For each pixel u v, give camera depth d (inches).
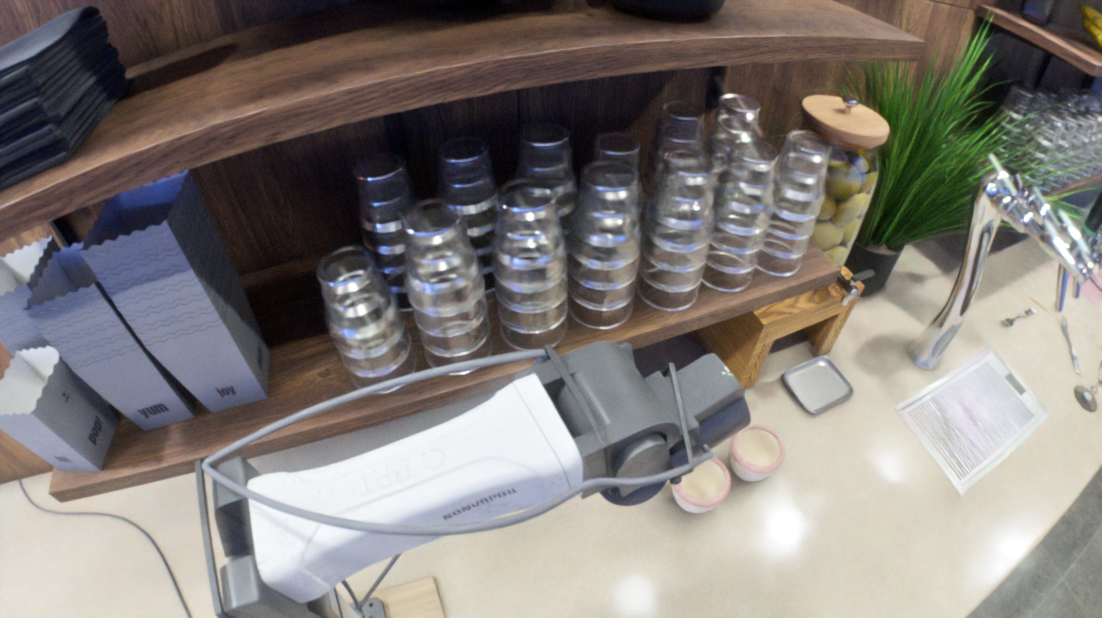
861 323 37.72
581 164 28.53
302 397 19.88
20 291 14.32
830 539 25.97
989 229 26.37
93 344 14.61
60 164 10.24
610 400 11.15
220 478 9.42
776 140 32.07
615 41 12.80
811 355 35.72
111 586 23.71
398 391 20.05
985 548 23.74
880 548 25.11
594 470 10.97
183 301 15.10
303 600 9.90
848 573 24.38
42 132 9.47
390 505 9.83
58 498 16.35
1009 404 30.95
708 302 23.00
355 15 16.82
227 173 21.67
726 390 13.10
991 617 46.92
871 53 15.38
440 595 25.14
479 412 11.28
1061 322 36.43
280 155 22.18
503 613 24.45
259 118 10.83
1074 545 50.35
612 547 26.86
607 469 11.21
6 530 25.00
